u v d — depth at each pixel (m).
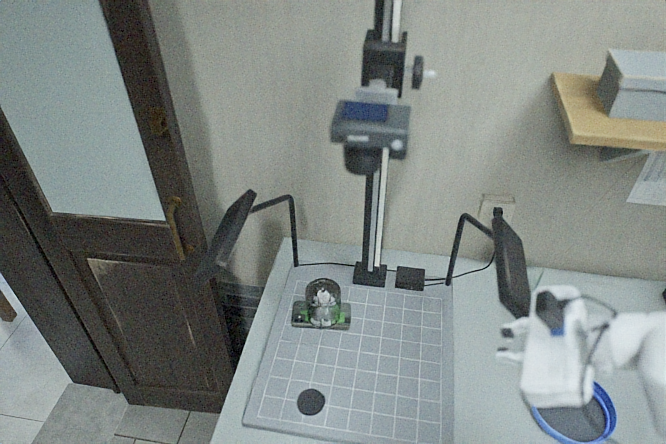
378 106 0.802
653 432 1.097
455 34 1.088
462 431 1.099
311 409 1.112
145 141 1.086
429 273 1.447
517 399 1.155
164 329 1.579
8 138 1.125
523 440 1.084
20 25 0.953
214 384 1.787
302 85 1.231
